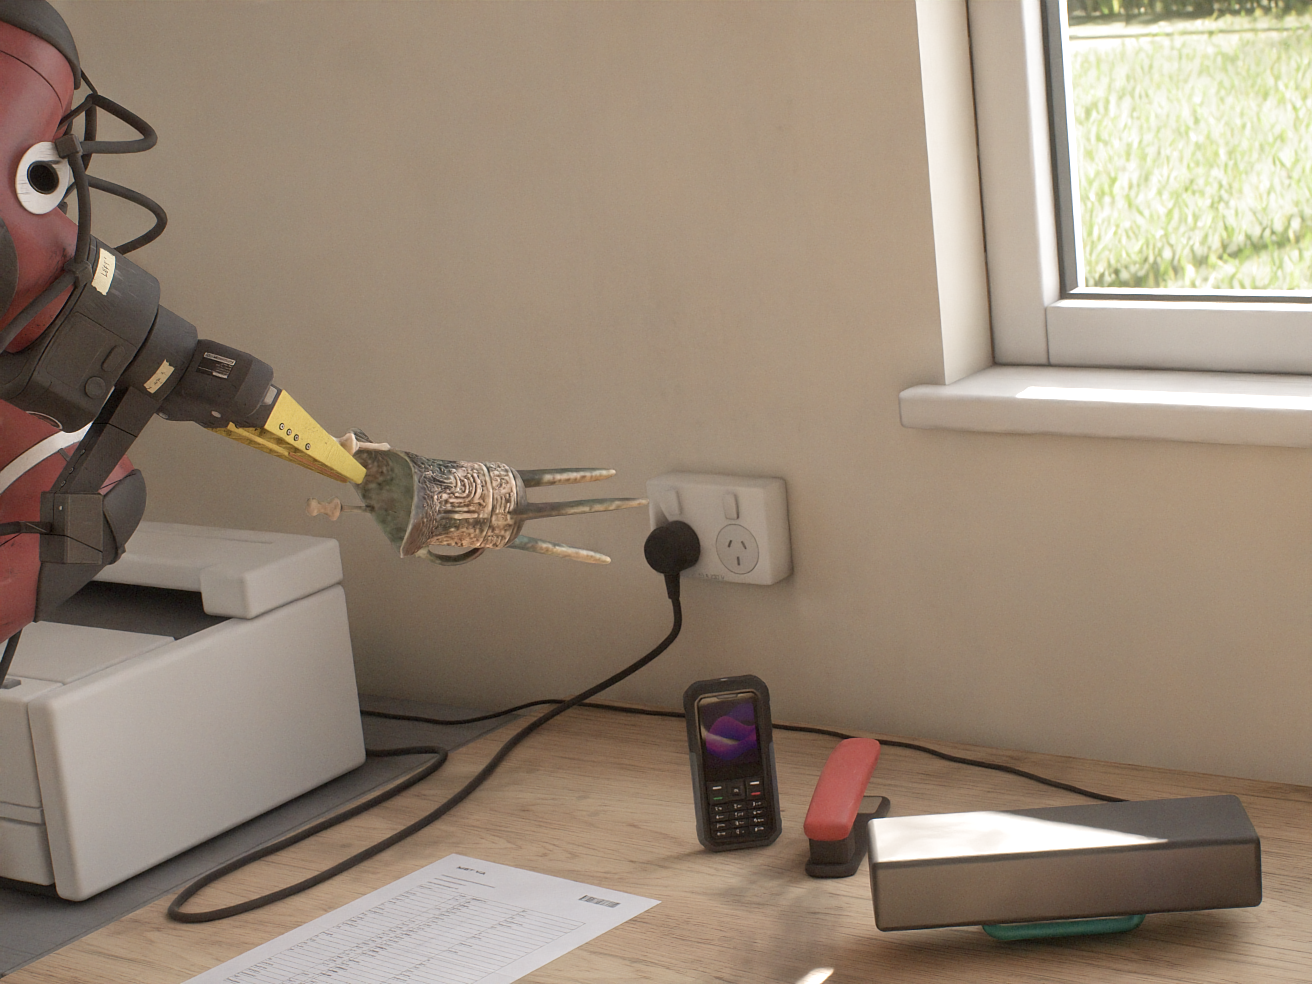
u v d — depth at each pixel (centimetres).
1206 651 211.0
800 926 189.9
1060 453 214.1
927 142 214.3
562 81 233.4
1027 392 213.0
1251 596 207.6
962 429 215.4
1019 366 222.9
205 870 221.0
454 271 245.5
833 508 227.9
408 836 215.1
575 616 247.2
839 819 197.4
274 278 258.6
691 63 225.3
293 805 234.1
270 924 200.1
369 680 264.4
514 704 254.1
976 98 219.4
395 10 242.1
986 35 217.5
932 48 214.2
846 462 226.0
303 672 233.5
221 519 270.8
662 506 233.7
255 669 228.9
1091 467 212.9
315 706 235.0
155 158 263.9
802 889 196.4
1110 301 219.2
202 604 235.7
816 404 226.3
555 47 232.9
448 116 241.5
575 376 240.4
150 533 244.8
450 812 219.5
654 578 240.8
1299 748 208.4
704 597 238.1
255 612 228.5
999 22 216.5
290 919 200.6
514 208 239.8
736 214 226.3
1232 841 177.4
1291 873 190.3
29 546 188.2
